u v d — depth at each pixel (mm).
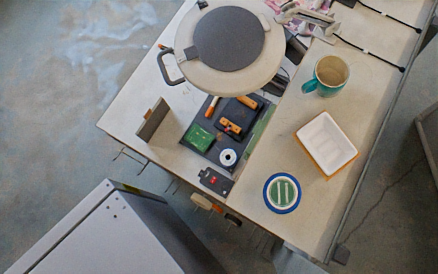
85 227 1279
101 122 1424
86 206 1305
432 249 2014
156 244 1261
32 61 2413
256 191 944
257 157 976
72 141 2220
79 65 2405
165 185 2129
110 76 2378
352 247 2015
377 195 2117
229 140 1394
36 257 1243
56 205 2084
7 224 2045
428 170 2171
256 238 2028
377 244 2021
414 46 1101
